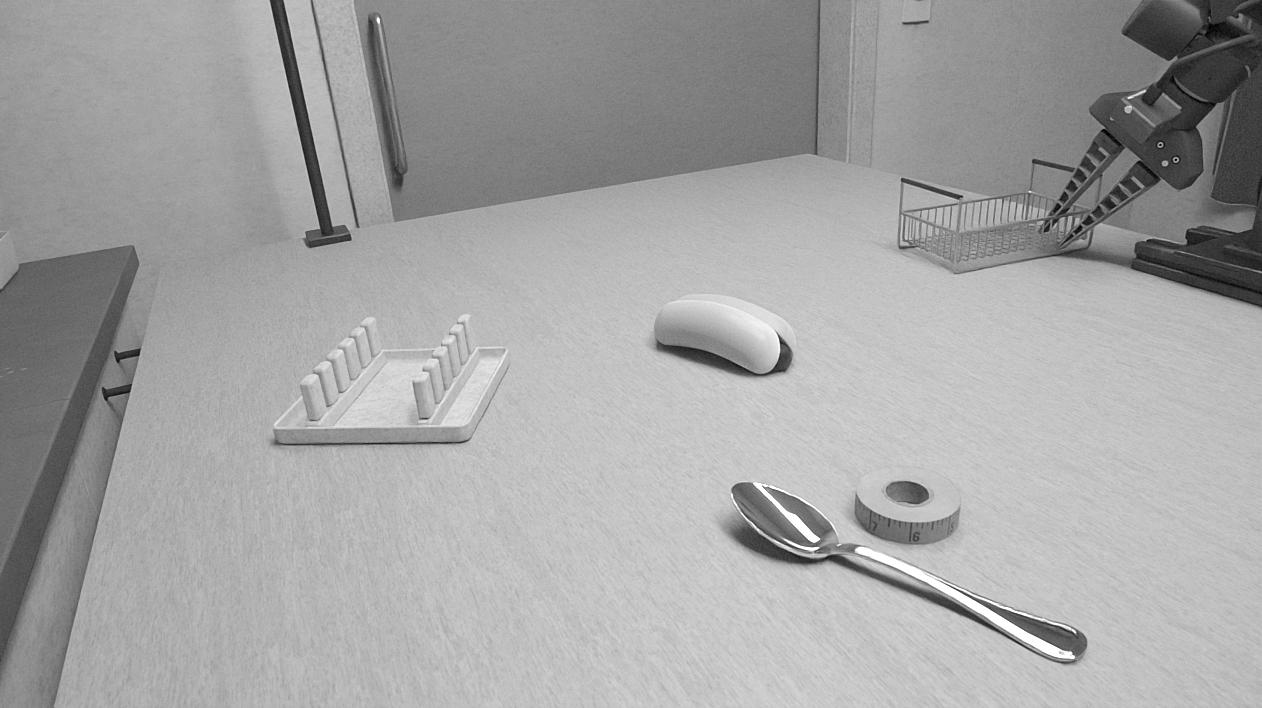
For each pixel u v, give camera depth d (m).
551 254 1.066
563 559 0.491
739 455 0.585
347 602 0.467
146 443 0.660
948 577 0.453
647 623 0.437
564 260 1.039
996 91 1.910
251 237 1.345
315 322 0.892
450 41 1.477
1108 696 0.372
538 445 0.617
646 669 0.407
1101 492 0.515
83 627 0.460
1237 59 0.718
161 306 0.980
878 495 0.502
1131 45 2.046
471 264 1.049
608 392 0.690
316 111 1.319
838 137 1.799
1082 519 0.492
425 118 1.506
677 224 1.159
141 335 1.326
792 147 1.865
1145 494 0.510
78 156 1.203
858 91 1.730
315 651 0.433
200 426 0.682
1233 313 0.755
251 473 0.606
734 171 1.458
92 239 1.248
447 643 0.432
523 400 0.687
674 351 0.759
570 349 0.779
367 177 1.376
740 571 0.470
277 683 0.413
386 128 1.483
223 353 0.828
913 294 0.852
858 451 0.580
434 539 0.517
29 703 0.557
